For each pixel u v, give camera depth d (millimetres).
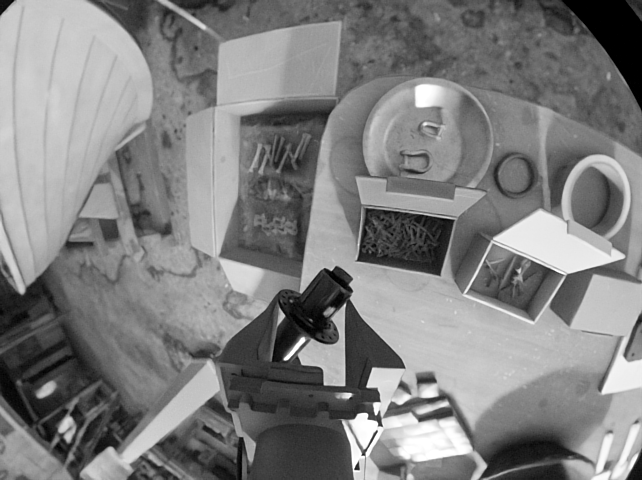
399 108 202
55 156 493
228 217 519
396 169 235
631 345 140
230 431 2039
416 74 653
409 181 146
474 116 166
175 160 1268
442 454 347
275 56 296
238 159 489
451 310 269
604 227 138
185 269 1616
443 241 225
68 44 255
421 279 273
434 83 166
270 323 159
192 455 3550
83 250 2020
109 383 5012
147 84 560
